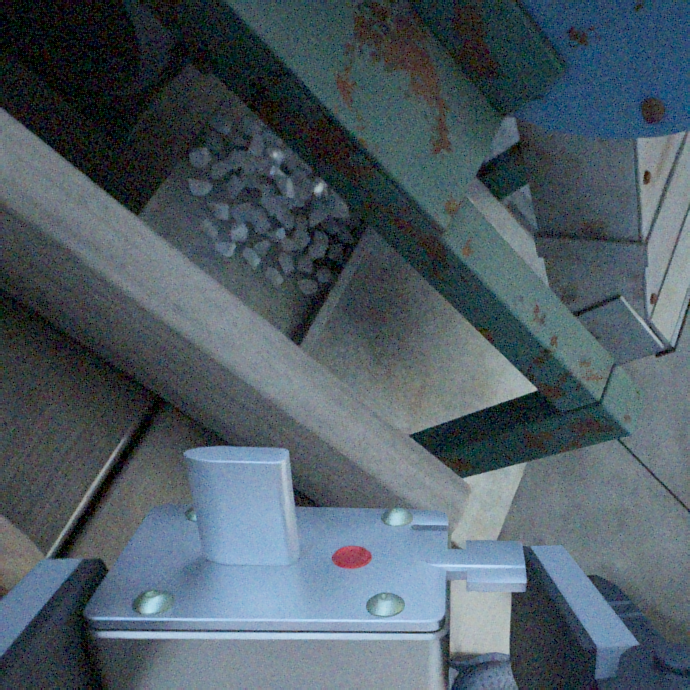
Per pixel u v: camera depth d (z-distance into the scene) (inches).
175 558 4.14
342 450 13.98
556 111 19.49
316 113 16.43
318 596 3.95
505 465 26.77
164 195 29.71
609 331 28.67
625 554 70.37
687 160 27.51
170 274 12.06
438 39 18.50
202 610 3.79
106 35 23.44
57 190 11.05
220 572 4.06
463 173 18.65
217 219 31.08
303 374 13.50
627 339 28.74
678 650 3.19
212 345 12.43
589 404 22.40
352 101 16.62
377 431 14.45
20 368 12.97
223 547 4.07
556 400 22.57
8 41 26.15
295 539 4.15
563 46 18.01
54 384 13.30
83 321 12.80
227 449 3.92
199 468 3.83
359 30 16.87
